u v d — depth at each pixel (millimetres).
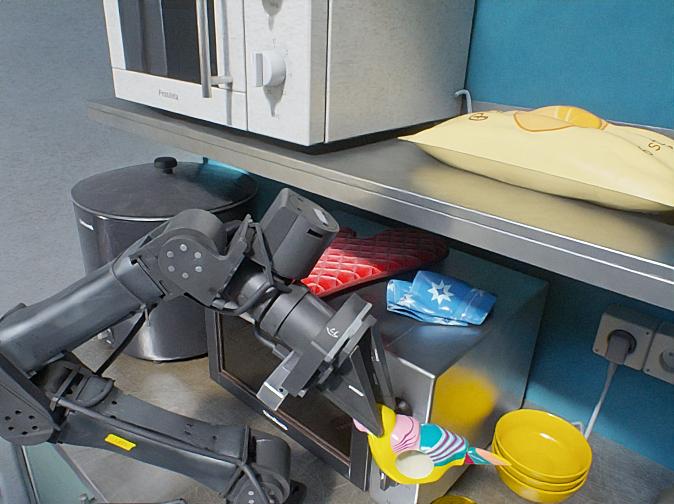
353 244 833
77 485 974
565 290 848
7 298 1119
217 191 956
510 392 824
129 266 482
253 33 626
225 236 520
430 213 516
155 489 739
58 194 1133
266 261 476
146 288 491
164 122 791
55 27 1033
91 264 955
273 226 475
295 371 488
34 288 1156
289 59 599
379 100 694
